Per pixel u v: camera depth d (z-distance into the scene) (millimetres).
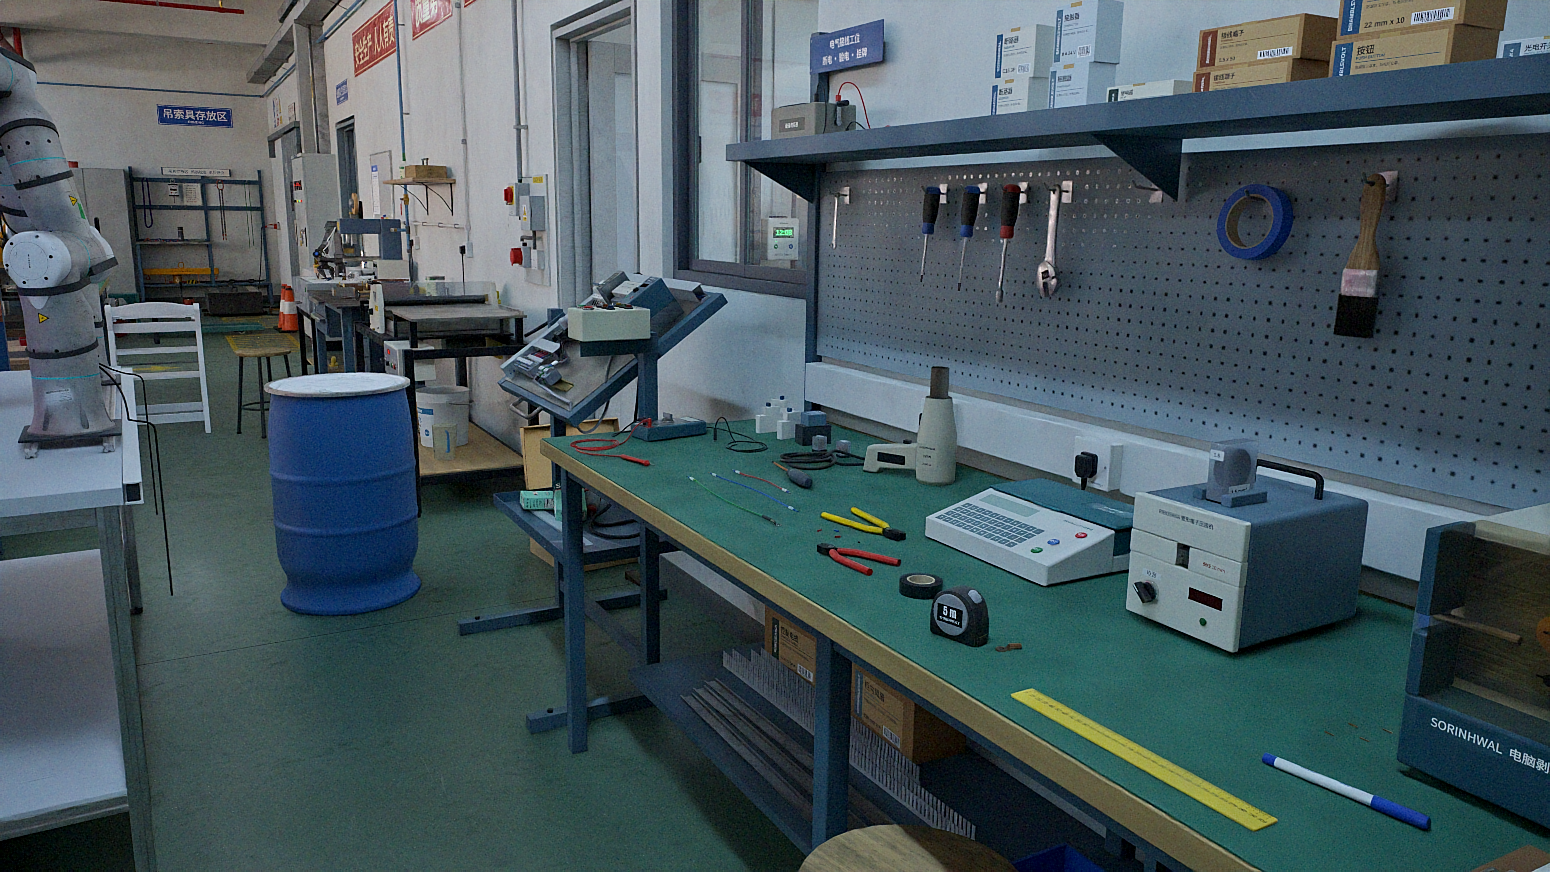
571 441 2545
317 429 3476
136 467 2142
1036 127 1725
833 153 2281
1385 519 1504
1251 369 1708
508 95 5126
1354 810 994
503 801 2480
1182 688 1246
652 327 2896
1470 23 1234
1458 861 917
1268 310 1673
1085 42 1729
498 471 4900
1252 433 1716
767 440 2585
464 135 5862
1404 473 1510
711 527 1861
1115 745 1103
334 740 2756
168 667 3182
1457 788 1035
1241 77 1462
